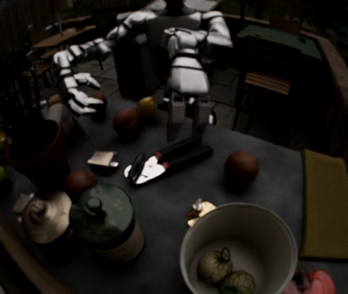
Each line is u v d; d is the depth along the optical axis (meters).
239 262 0.331
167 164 0.484
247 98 2.121
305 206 0.391
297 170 0.469
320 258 0.299
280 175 0.464
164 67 0.760
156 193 0.455
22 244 0.320
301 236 0.349
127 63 2.108
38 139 0.396
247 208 0.305
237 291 0.237
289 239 0.258
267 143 0.542
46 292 0.205
